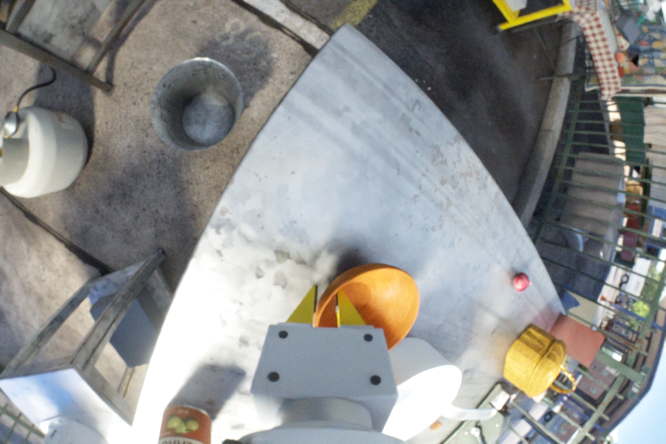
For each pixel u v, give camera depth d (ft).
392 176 0.871
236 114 2.430
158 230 2.798
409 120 0.842
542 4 4.401
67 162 1.676
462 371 1.475
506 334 1.607
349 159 0.800
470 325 1.319
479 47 3.851
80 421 0.821
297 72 2.948
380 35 3.171
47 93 1.676
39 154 1.241
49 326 1.297
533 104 4.844
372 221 0.885
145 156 2.532
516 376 1.691
